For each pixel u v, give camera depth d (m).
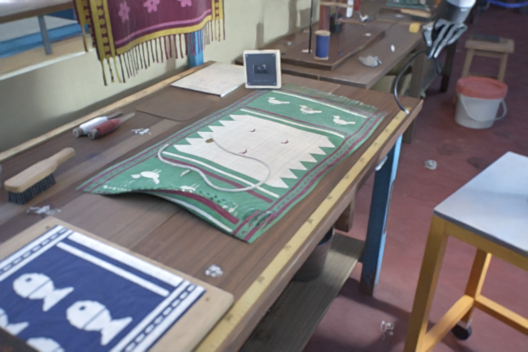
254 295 0.793
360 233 2.272
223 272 0.843
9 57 1.410
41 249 0.869
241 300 0.784
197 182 1.106
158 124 1.389
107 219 0.982
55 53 1.445
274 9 2.376
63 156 1.124
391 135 1.324
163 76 1.786
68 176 1.132
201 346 0.704
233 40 2.130
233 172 1.147
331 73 1.976
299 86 1.663
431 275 1.213
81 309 0.743
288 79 1.729
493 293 1.928
